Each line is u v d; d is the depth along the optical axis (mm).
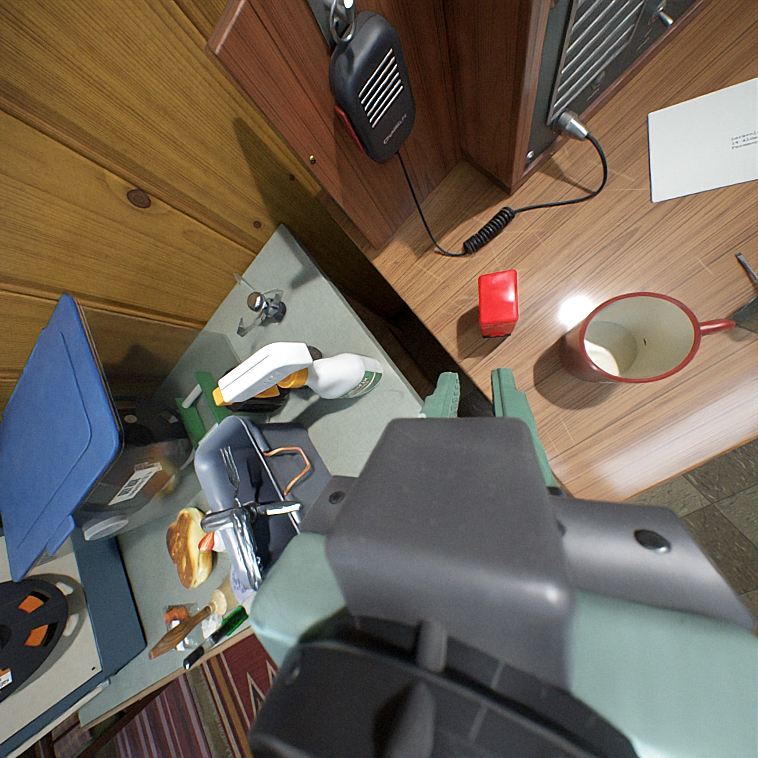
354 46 196
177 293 517
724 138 272
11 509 413
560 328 329
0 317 390
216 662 1650
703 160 278
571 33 215
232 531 364
